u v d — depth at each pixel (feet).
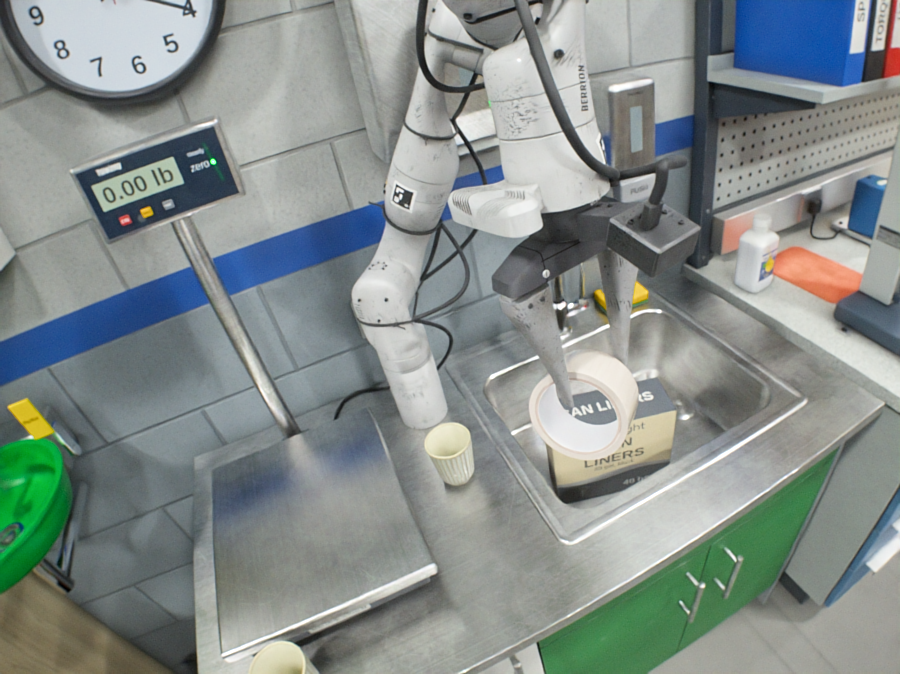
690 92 3.499
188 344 2.803
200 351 2.857
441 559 2.392
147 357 2.720
